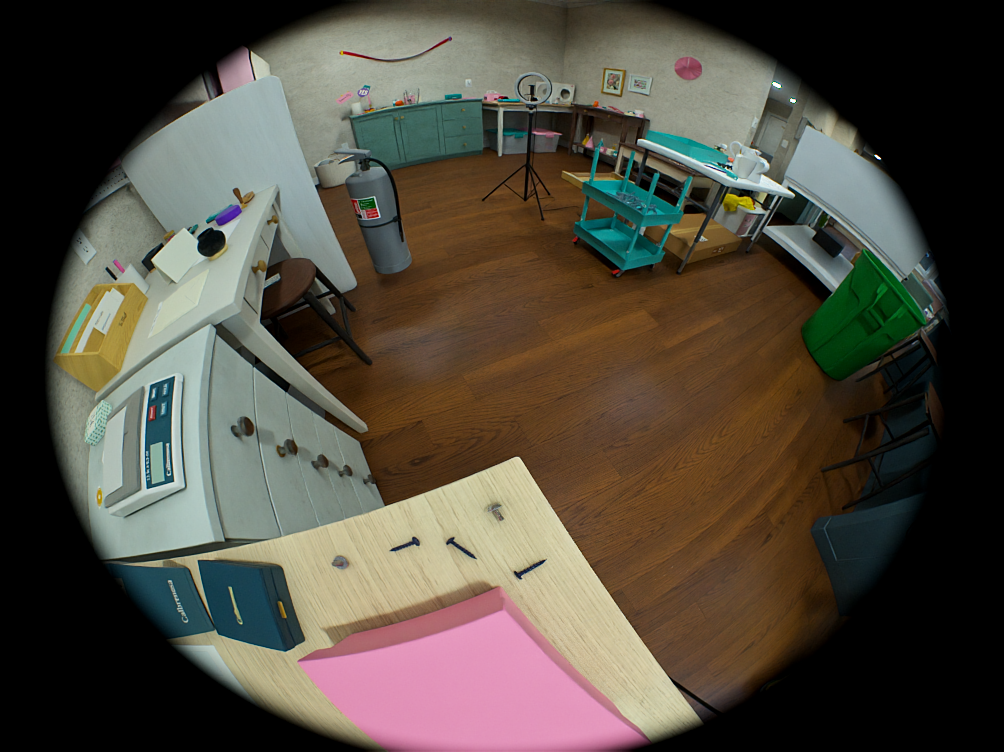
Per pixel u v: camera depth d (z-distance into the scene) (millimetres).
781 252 1911
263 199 614
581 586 182
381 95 1853
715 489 868
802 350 1238
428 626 125
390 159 2374
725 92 1009
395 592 177
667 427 1013
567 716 67
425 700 76
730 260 1674
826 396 1062
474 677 90
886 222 607
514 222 1751
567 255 1553
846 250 2629
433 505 221
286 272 839
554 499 885
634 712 90
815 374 1144
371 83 1661
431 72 1772
